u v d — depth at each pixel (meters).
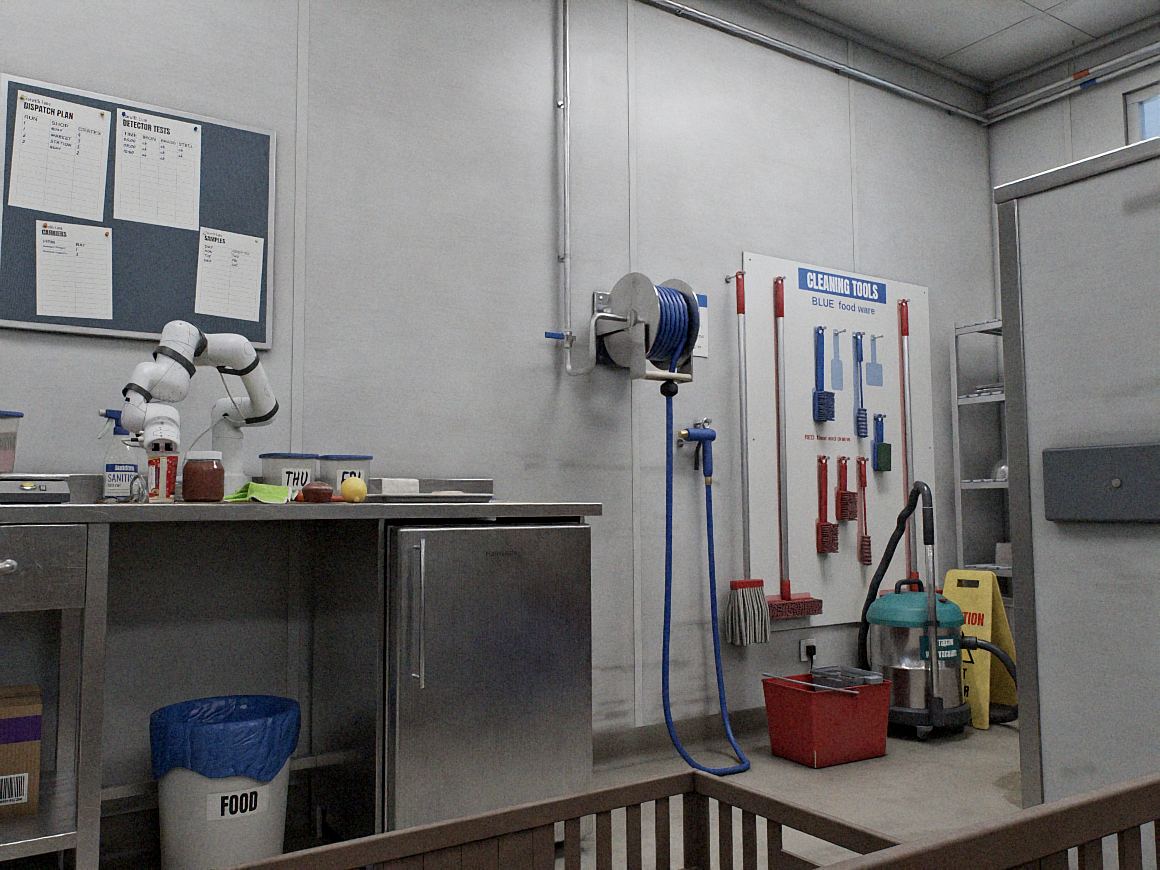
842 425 3.959
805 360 3.862
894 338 4.187
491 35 3.149
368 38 2.903
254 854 2.091
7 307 2.302
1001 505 4.569
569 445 3.209
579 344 3.260
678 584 3.430
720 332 3.629
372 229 2.867
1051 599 1.552
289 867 0.828
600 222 3.347
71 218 2.393
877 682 3.280
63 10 2.437
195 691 2.500
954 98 4.584
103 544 1.859
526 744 2.333
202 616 2.523
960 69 4.541
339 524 2.465
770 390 3.739
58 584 1.792
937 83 4.515
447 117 3.036
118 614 2.411
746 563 3.509
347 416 2.783
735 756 3.326
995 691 3.997
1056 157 4.423
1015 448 1.610
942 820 2.637
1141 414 1.444
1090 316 1.515
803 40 4.007
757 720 3.588
